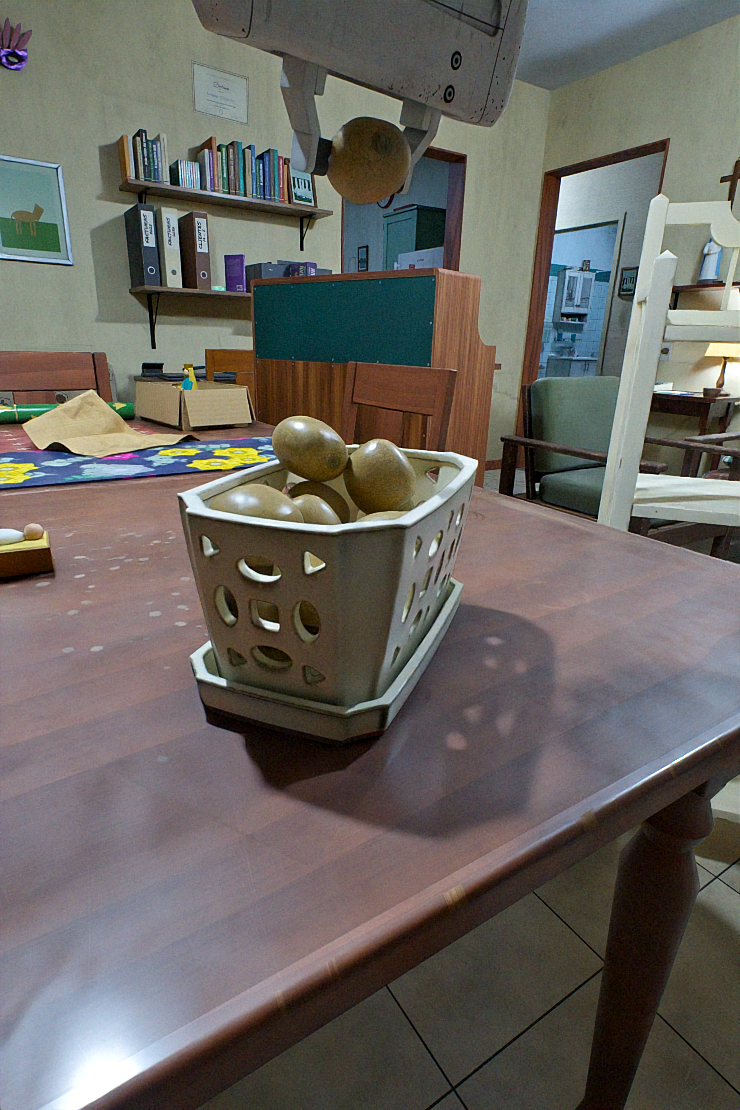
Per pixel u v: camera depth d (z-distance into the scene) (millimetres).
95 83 2793
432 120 361
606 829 272
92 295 3032
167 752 297
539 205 4356
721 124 3297
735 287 3222
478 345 1860
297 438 375
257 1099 803
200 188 3079
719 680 376
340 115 3426
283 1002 189
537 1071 843
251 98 3157
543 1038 882
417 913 218
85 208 2911
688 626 449
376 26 304
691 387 3649
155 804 264
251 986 191
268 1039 187
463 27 333
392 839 249
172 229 2872
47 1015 182
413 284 1693
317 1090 814
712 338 898
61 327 3001
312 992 194
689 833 557
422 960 221
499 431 4821
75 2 2674
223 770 286
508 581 525
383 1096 810
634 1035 657
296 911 216
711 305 3481
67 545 583
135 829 250
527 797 274
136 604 459
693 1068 852
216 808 262
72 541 595
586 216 5698
